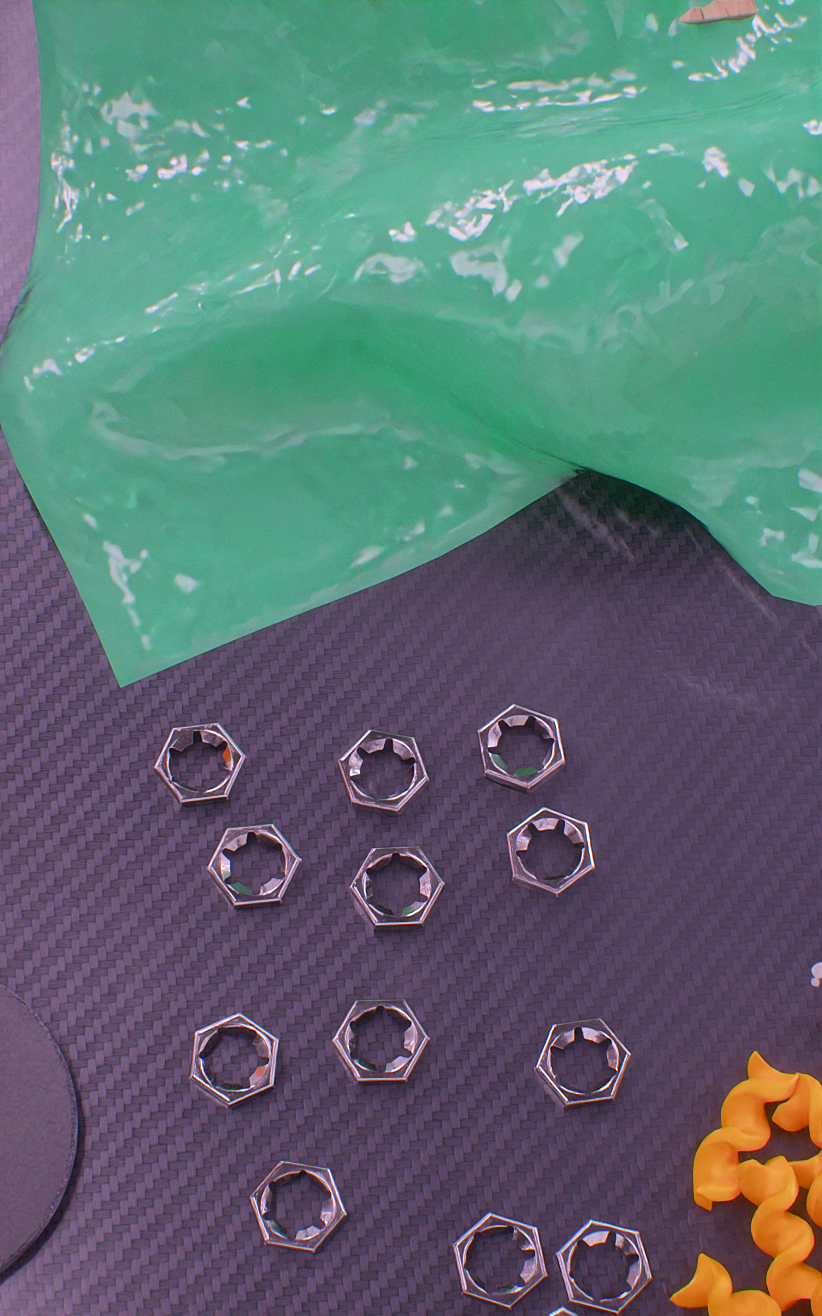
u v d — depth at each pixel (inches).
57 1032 34.40
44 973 34.74
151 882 35.25
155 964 34.77
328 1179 33.27
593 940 34.81
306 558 37.17
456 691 36.32
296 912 35.04
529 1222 33.26
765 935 34.79
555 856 35.30
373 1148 33.70
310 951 34.81
